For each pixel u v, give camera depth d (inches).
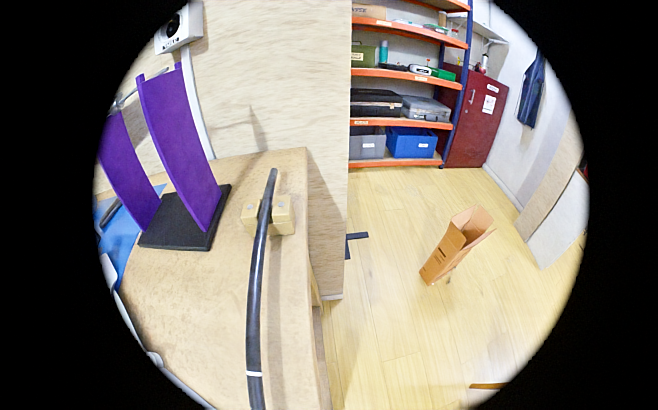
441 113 51.60
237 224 7.19
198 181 6.06
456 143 58.49
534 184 40.89
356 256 40.97
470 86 43.33
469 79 41.65
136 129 7.78
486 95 45.03
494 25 32.47
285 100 9.93
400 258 40.29
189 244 5.90
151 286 4.40
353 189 57.02
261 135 11.21
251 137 11.16
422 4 34.24
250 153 11.40
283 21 6.55
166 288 4.58
